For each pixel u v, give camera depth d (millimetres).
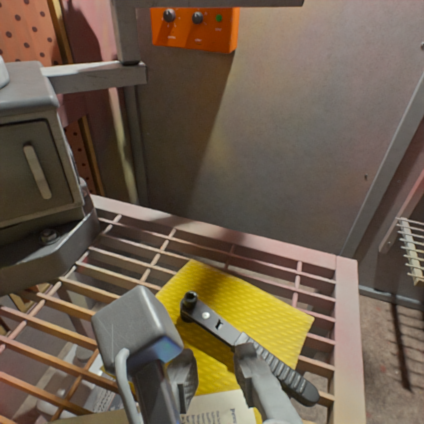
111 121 1140
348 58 884
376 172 1063
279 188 1233
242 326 350
